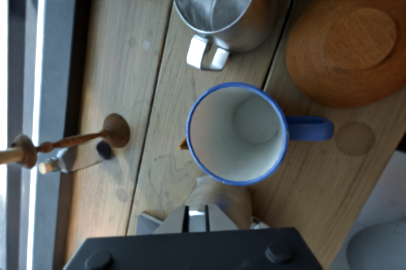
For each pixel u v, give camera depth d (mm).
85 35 360
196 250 59
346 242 424
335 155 250
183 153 328
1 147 559
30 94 406
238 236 63
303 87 232
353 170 246
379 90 198
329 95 215
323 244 272
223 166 214
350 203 253
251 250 58
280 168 277
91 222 439
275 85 263
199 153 207
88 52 368
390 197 384
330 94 213
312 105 251
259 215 298
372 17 175
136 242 62
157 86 327
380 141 232
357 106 223
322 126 174
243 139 281
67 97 370
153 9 308
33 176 446
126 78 346
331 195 259
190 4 229
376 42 177
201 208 220
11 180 567
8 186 577
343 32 184
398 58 181
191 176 330
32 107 410
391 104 223
